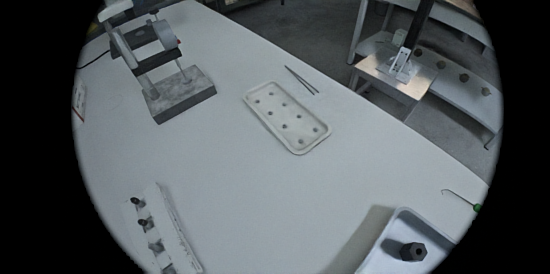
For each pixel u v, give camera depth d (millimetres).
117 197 286
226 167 328
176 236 236
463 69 1666
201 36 660
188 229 260
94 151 346
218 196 294
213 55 570
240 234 258
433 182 297
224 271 225
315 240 251
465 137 1376
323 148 350
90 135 374
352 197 290
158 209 260
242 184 308
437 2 1092
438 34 2577
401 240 243
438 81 1538
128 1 562
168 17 814
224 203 287
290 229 262
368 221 265
